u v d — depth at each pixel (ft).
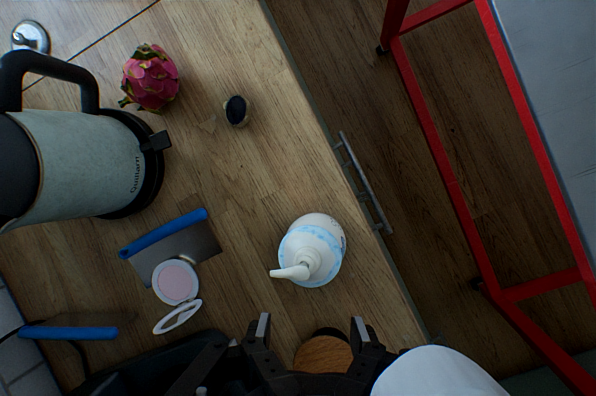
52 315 2.058
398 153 4.524
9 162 1.186
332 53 4.523
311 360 1.597
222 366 0.646
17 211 1.217
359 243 1.727
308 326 1.815
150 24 1.778
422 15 3.675
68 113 1.483
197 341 1.781
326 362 1.581
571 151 1.498
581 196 1.511
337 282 1.766
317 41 4.537
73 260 1.996
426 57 4.350
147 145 1.708
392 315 1.739
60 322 1.913
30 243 2.030
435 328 4.686
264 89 1.721
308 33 4.544
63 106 1.904
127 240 1.928
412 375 0.228
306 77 4.607
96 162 1.435
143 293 1.947
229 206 1.814
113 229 1.935
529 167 4.297
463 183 4.437
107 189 1.525
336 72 4.540
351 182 3.480
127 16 1.793
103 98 1.862
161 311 1.941
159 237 1.836
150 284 1.930
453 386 0.205
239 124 1.689
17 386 1.893
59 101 1.905
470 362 0.243
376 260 1.723
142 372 1.849
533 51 1.481
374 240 1.714
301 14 4.533
